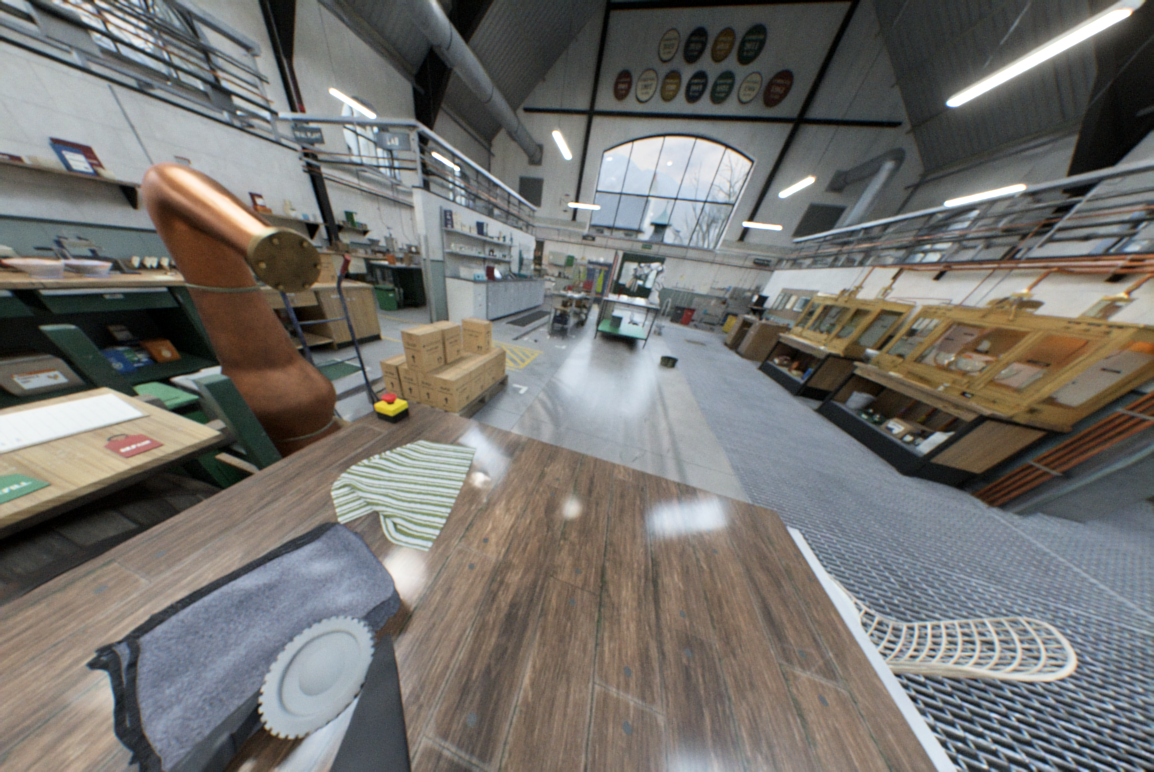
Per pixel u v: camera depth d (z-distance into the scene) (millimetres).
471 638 381
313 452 651
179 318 2179
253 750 276
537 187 11220
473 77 6259
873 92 7633
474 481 642
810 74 7795
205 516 479
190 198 648
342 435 720
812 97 7894
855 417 3293
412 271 5826
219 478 1380
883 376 3096
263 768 268
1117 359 1954
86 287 1671
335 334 3273
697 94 8596
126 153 2012
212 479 1118
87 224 1947
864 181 8517
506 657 368
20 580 488
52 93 1720
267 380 960
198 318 2167
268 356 947
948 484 2570
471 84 6412
